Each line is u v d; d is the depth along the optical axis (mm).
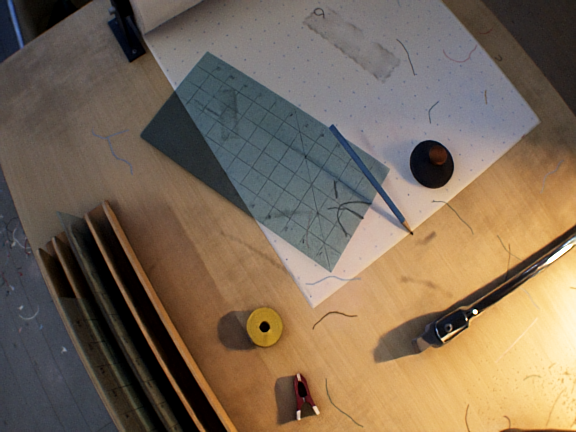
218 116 647
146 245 589
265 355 559
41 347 1382
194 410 490
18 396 1326
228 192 616
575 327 588
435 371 563
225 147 634
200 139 636
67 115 637
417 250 608
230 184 619
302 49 688
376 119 660
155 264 583
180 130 638
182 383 526
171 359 539
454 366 566
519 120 679
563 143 674
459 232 619
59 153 619
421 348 543
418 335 576
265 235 602
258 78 669
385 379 558
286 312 576
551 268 612
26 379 1346
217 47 682
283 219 610
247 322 554
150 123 639
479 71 700
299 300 581
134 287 560
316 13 711
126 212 600
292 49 687
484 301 566
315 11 712
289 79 671
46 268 509
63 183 606
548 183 651
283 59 681
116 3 596
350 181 630
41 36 678
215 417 522
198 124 642
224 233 600
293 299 581
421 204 627
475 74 698
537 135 674
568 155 669
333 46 694
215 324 566
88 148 623
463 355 571
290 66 678
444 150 612
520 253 616
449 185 638
